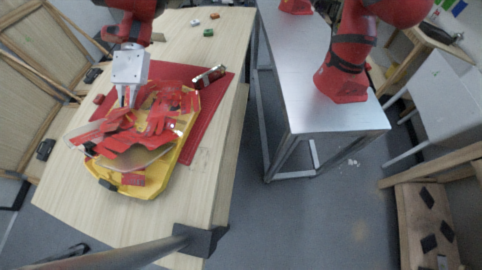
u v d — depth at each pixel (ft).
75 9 3.829
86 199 1.025
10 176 2.587
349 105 1.611
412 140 4.230
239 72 1.670
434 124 2.275
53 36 3.312
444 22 2.818
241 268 2.864
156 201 1.074
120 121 1.177
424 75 2.485
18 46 2.426
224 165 3.165
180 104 1.372
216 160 1.235
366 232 3.130
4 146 2.466
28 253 2.372
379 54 5.041
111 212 1.003
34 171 3.010
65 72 4.069
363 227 3.191
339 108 1.586
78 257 0.243
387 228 3.128
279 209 3.456
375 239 3.033
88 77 4.521
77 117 1.407
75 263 0.220
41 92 3.358
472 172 2.081
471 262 1.809
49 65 3.440
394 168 3.862
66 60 3.996
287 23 2.396
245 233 3.213
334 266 2.827
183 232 0.955
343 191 3.617
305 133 1.452
